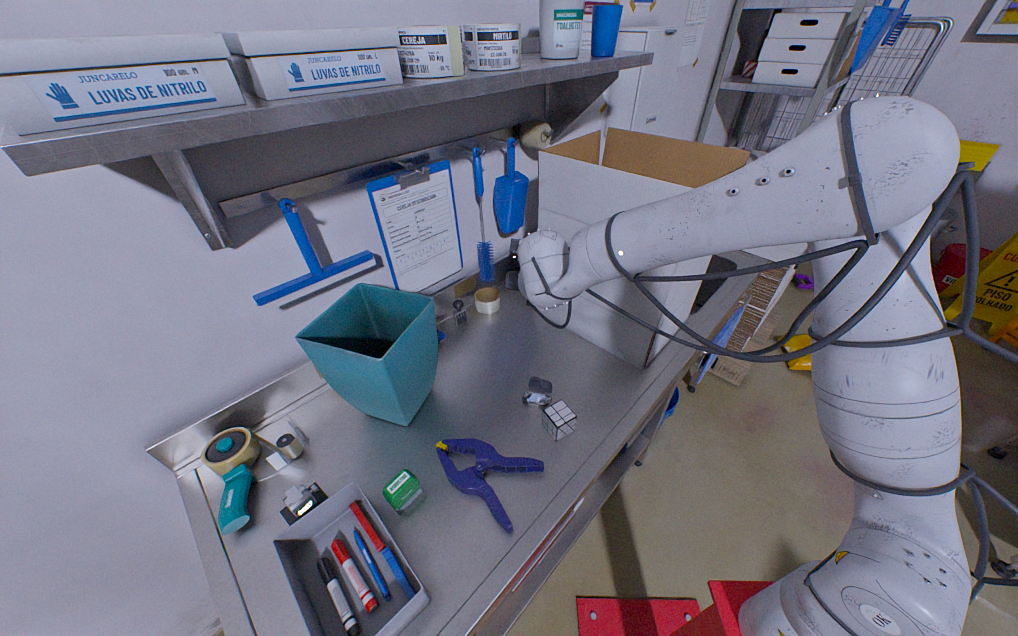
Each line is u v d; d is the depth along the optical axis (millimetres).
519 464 747
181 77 402
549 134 1038
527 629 1177
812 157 243
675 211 323
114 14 485
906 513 354
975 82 2197
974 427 1719
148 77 385
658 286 814
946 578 335
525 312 1175
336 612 586
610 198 784
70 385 617
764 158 266
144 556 842
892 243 288
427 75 613
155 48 377
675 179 954
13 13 434
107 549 776
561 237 474
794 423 1749
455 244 1037
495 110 1001
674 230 327
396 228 875
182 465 778
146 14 504
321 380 938
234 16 566
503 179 1020
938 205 230
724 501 1476
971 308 259
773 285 1610
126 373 666
